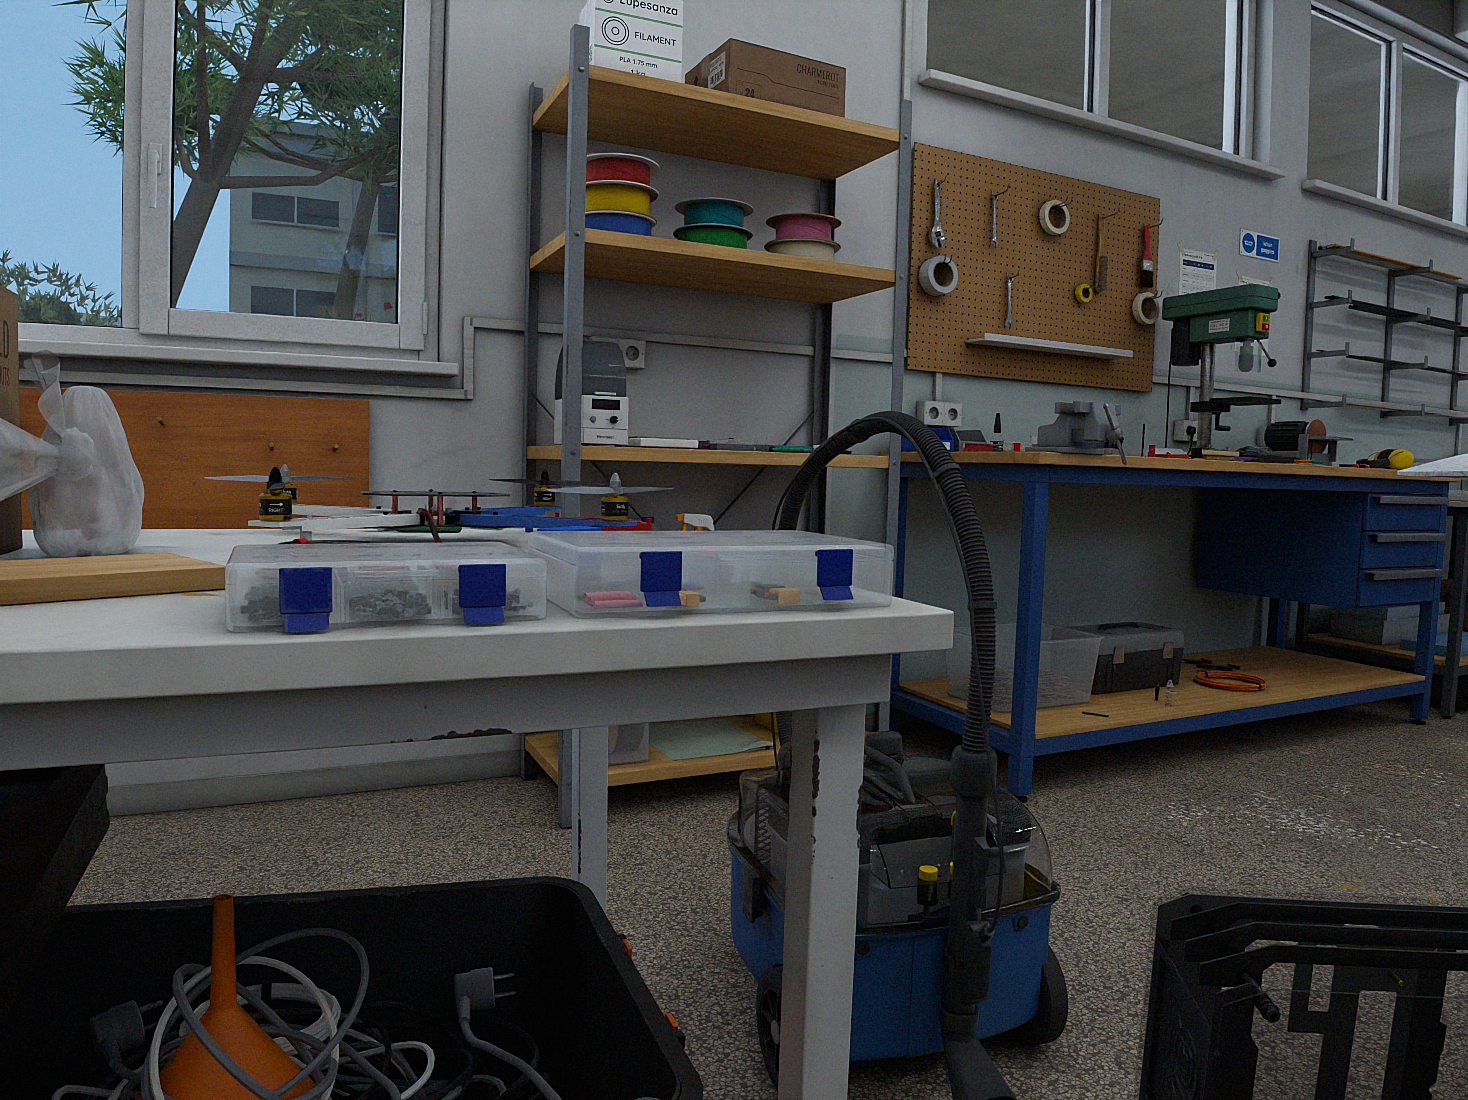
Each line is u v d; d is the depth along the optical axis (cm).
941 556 312.6
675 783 254.4
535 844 210.3
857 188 287.0
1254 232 366.9
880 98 287.9
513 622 54.4
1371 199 390.5
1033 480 238.1
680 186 262.5
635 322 260.4
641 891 188.5
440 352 243.4
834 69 241.5
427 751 245.9
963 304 305.2
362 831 213.6
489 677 51.4
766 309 277.3
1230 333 312.1
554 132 242.8
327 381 227.9
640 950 165.1
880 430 142.3
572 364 211.2
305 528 86.8
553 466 254.0
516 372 247.6
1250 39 369.2
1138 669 296.6
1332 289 392.2
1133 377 341.1
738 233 235.5
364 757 239.1
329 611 49.7
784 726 179.0
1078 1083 129.6
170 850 197.8
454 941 92.5
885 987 123.1
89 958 80.5
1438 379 434.0
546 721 55.9
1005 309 312.8
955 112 300.3
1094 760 283.0
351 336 234.2
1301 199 378.8
